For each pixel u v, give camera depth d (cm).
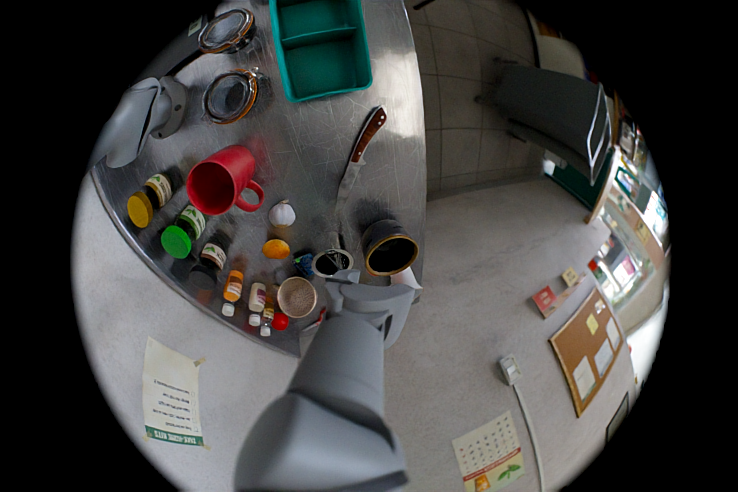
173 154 14.7
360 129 24.5
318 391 7.8
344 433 5.5
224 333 37.6
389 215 39.3
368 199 35.1
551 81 25.2
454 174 127.4
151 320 15.9
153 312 17.1
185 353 22.0
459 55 53.8
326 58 14.1
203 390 21.6
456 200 126.4
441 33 41.1
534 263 78.6
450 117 91.1
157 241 19.5
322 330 13.6
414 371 61.6
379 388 9.6
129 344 8.2
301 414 5.2
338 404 7.7
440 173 124.6
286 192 29.2
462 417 45.1
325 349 10.9
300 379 8.5
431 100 81.1
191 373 20.9
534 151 117.1
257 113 17.7
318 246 35.7
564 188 119.5
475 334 65.4
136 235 13.5
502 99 61.2
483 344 61.7
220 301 36.8
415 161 31.0
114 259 8.4
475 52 49.6
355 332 13.0
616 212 102.5
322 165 27.6
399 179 33.3
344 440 5.1
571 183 108.0
